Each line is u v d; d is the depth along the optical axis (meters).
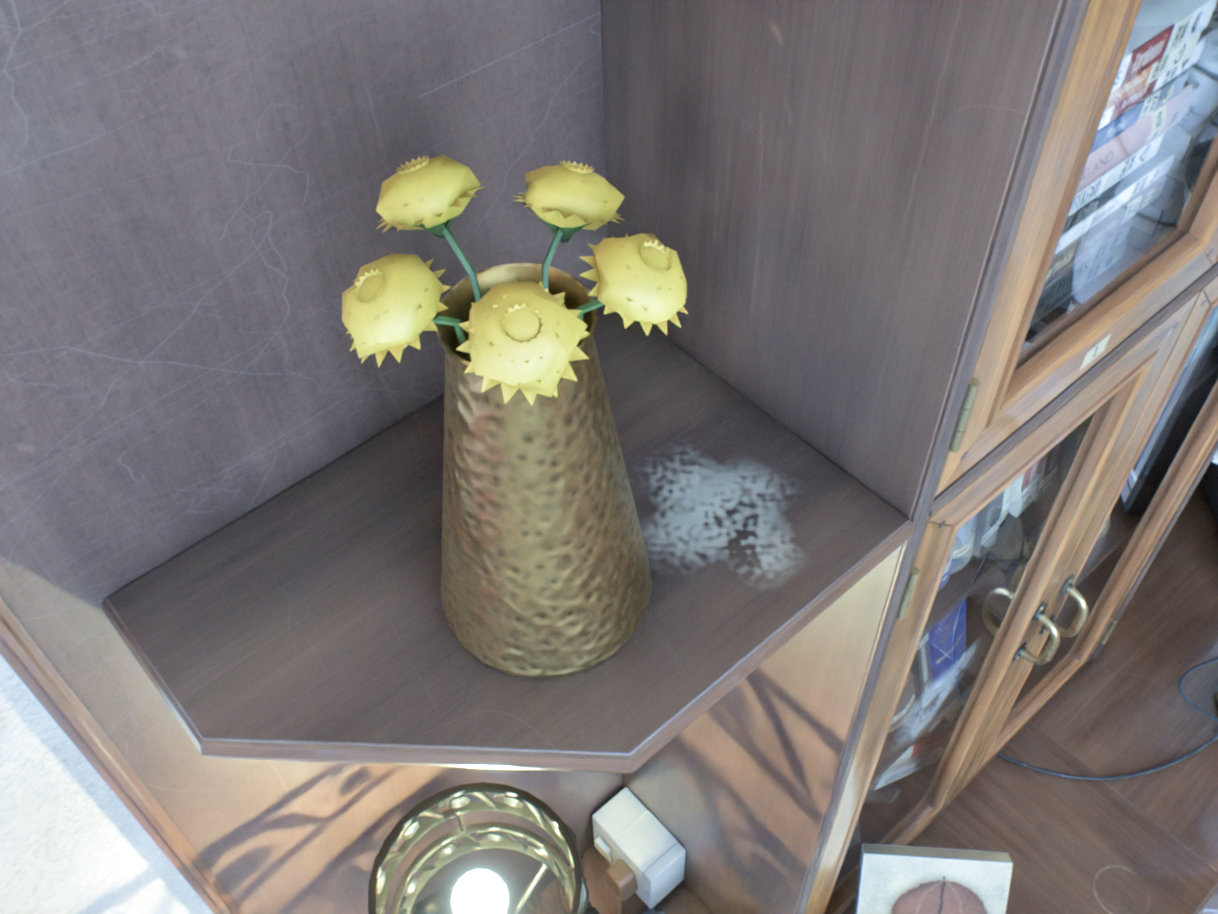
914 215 0.509
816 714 0.843
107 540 0.584
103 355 0.519
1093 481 0.886
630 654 0.575
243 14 0.471
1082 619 1.073
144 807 0.726
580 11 0.596
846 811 0.981
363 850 0.975
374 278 0.414
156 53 0.456
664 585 0.603
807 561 0.611
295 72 0.503
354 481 0.654
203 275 0.531
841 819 0.987
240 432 0.603
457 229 0.626
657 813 1.282
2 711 0.616
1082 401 0.732
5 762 0.639
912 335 0.550
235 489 0.625
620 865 1.281
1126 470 0.957
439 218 0.442
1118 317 0.670
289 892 0.928
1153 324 0.736
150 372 0.542
